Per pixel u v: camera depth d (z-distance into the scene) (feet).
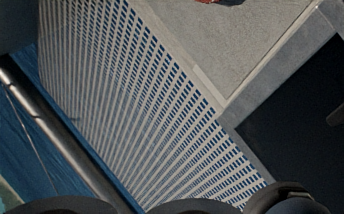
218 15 3.112
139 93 8.014
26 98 13.086
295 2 2.519
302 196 0.465
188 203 0.332
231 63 3.348
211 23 3.229
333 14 2.170
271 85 2.878
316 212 0.427
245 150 3.666
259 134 3.718
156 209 0.323
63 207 0.314
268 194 0.456
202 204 0.332
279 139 3.768
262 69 2.847
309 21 2.312
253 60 3.127
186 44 3.659
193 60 3.740
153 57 6.753
